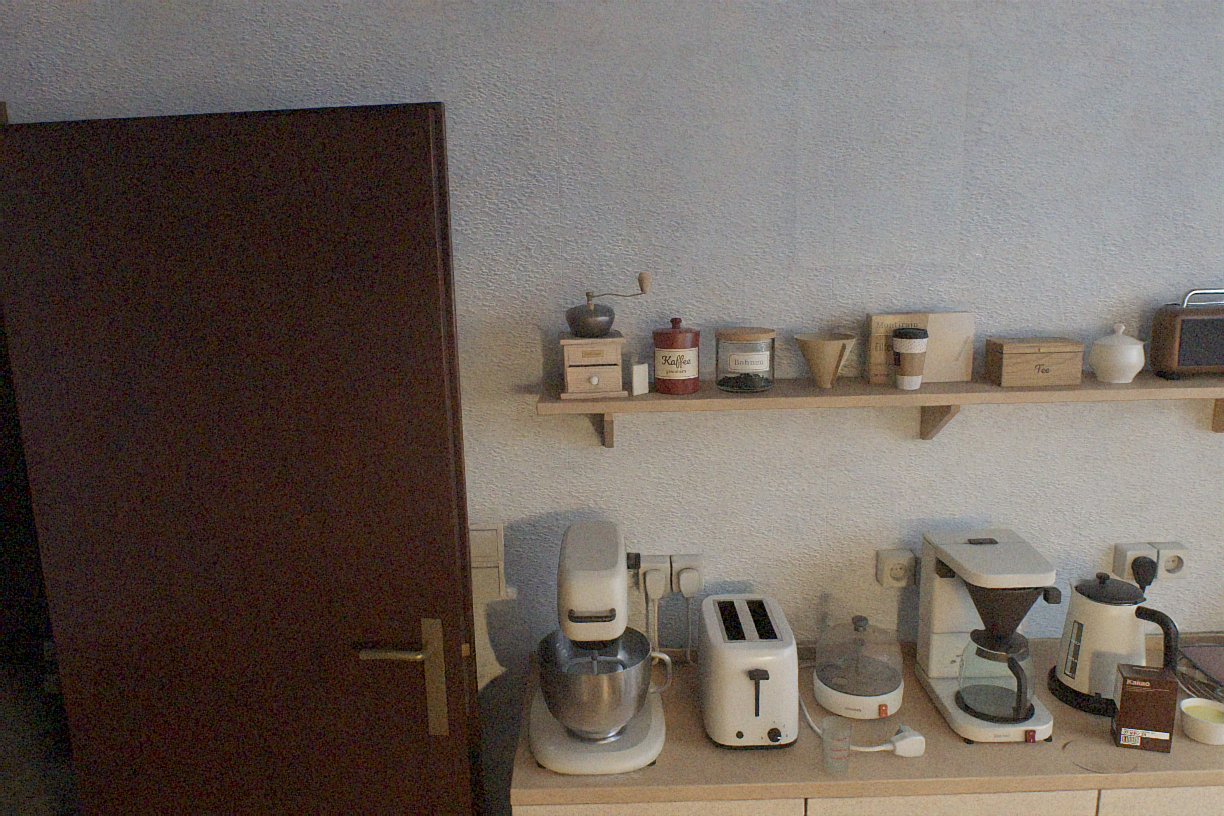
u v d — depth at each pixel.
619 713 1.532
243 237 1.619
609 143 1.741
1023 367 1.688
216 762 1.861
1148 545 1.888
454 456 1.662
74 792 3.005
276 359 1.656
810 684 1.827
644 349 1.820
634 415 1.847
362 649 1.686
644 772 1.552
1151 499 1.887
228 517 1.739
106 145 1.628
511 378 1.831
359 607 1.730
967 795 1.525
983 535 1.750
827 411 1.847
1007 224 1.774
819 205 1.765
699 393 1.701
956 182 1.758
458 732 1.749
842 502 1.886
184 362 1.689
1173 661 1.620
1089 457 1.869
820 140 1.741
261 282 1.630
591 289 1.796
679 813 1.530
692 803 1.526
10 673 3.823
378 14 1.692
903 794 1.518
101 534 1.797
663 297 1.800
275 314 1.638
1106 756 1.560
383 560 1.701
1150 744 1.568
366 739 1.788
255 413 1.685
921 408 1.842
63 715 3.166
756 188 1.758
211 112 1.726
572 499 1.882
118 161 1.630
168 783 1.893
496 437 1.855
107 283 1.683
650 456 1.864
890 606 1.932
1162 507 1.891
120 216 1.651
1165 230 1.777
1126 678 1.558
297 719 1.806
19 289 1.717
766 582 1.920
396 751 1.781
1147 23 1.700
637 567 1.727
